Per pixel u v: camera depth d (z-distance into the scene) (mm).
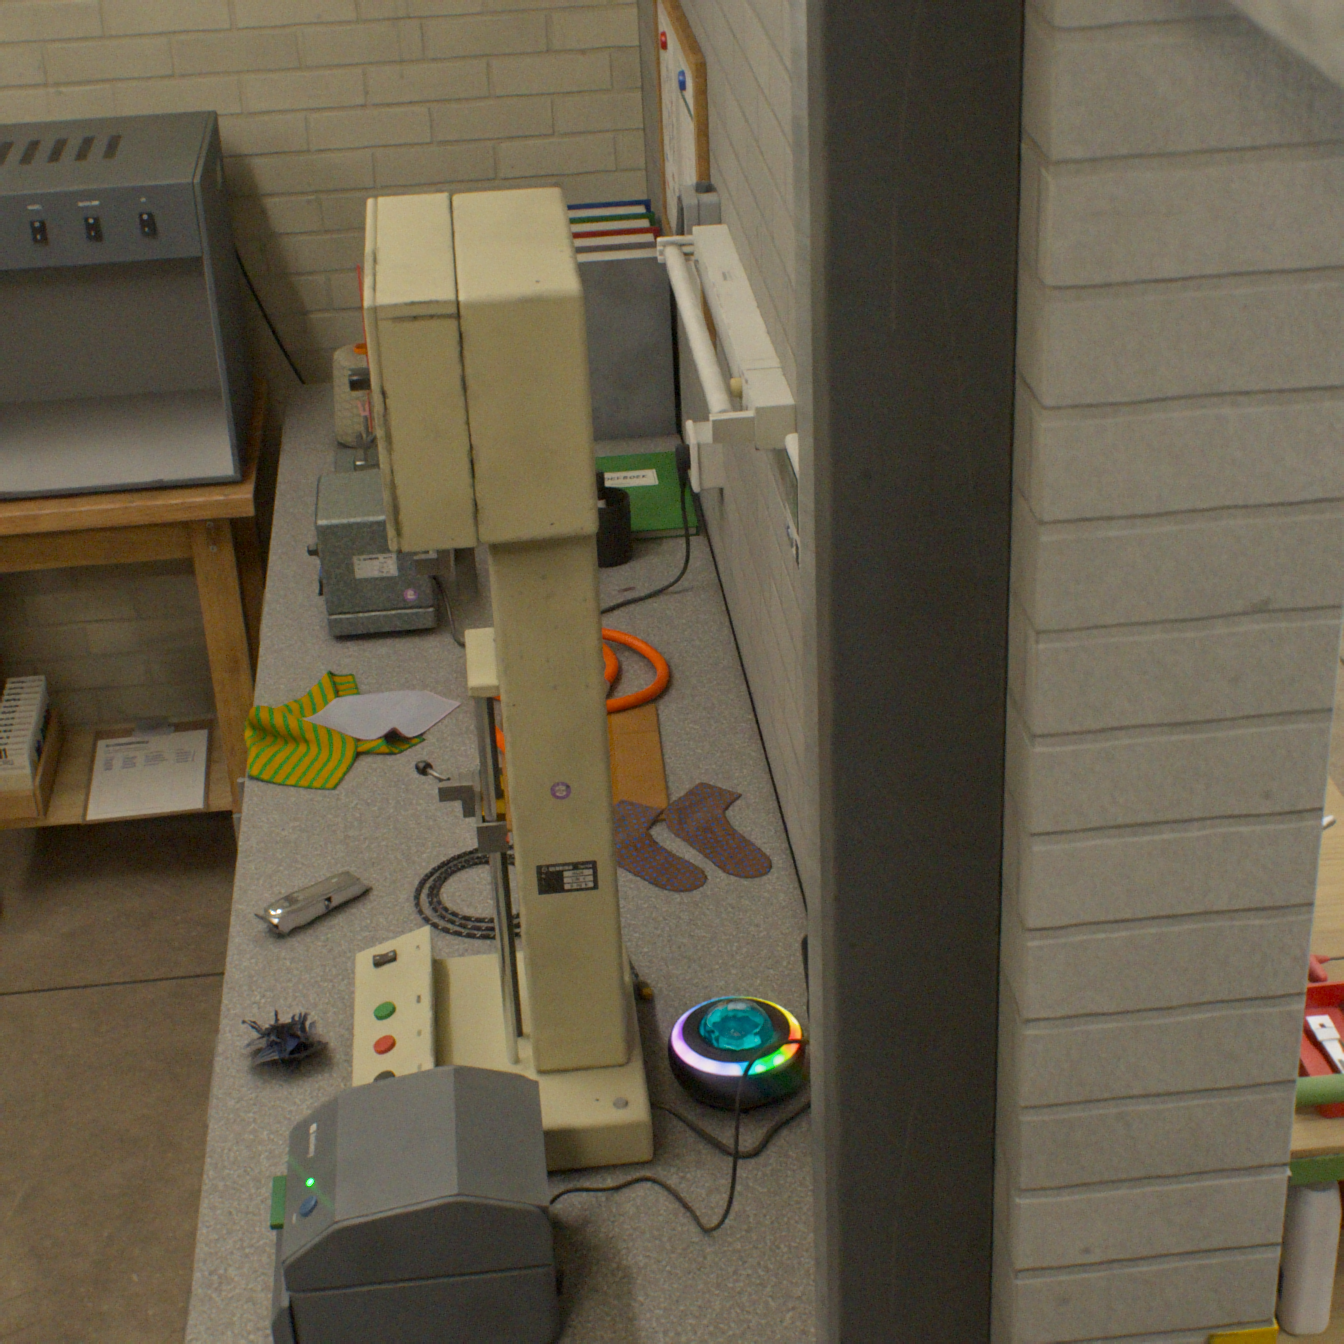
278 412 4627
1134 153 1389
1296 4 581
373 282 2086
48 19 4239
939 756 1648
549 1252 2207
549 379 2084
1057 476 1480
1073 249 1412
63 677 4842
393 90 4362
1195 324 1443
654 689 3339
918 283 1486
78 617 4784
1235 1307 1825
